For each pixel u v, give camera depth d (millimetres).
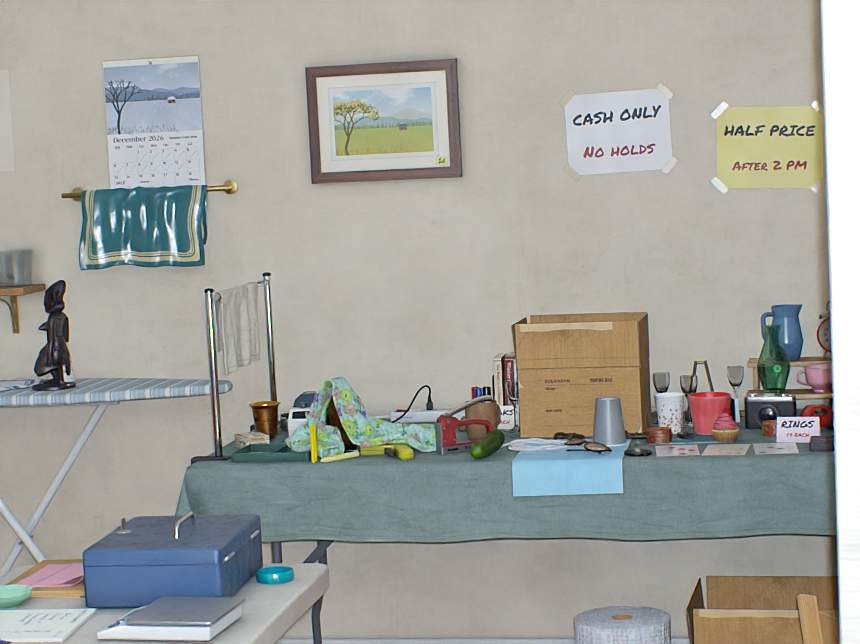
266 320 5258
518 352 4845
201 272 5420
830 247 2218
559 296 5244
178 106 5379
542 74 5192
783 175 5102
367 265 5332
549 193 5221
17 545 5377
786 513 4402
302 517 4610
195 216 5299
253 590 3316
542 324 4822
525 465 4503
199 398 5458
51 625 3103
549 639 5333
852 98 2191
